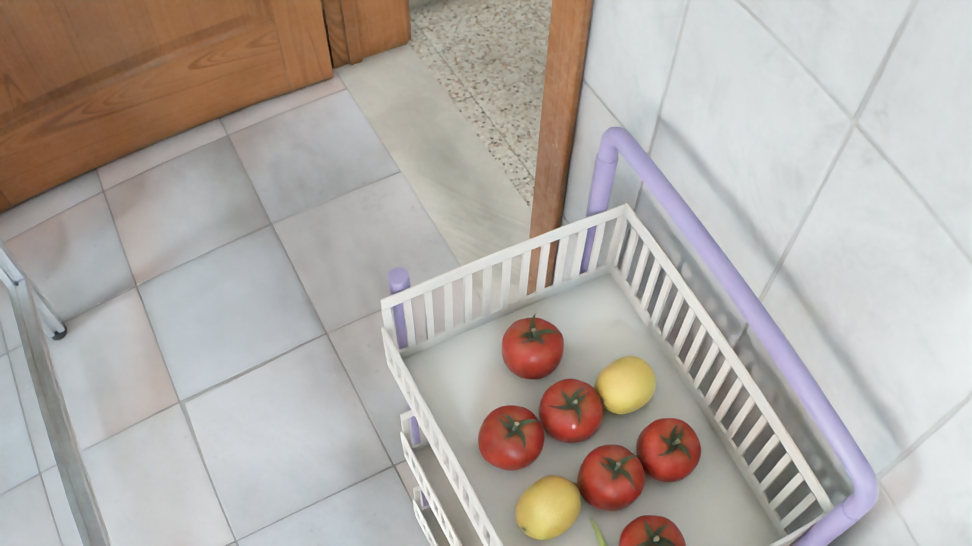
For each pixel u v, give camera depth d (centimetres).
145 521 149.8
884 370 63.3
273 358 159.9
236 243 168.0
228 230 169.1
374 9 172.2
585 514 87.3
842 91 51.6
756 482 86.7
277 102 180.7
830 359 69.7
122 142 171.5
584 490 84.9
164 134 175.4
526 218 170.0
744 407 81.7
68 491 128.1
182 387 157.8
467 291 85.8
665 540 81.3
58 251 168.3
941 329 54.7
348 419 155.9
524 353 87.5
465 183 172.7
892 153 50.5
